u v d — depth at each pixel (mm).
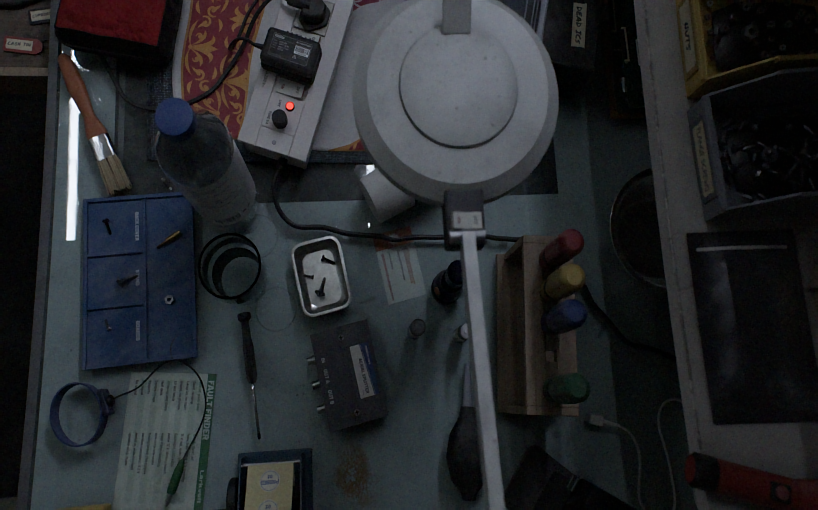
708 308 637
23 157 1685
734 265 644
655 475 870
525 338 765
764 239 655
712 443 616
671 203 659
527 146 542
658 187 672
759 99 663
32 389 834
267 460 820
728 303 636
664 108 679
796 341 636
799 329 639
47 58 997
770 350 628
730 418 618
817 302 644
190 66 917
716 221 659
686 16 678
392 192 842
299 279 862
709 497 606
